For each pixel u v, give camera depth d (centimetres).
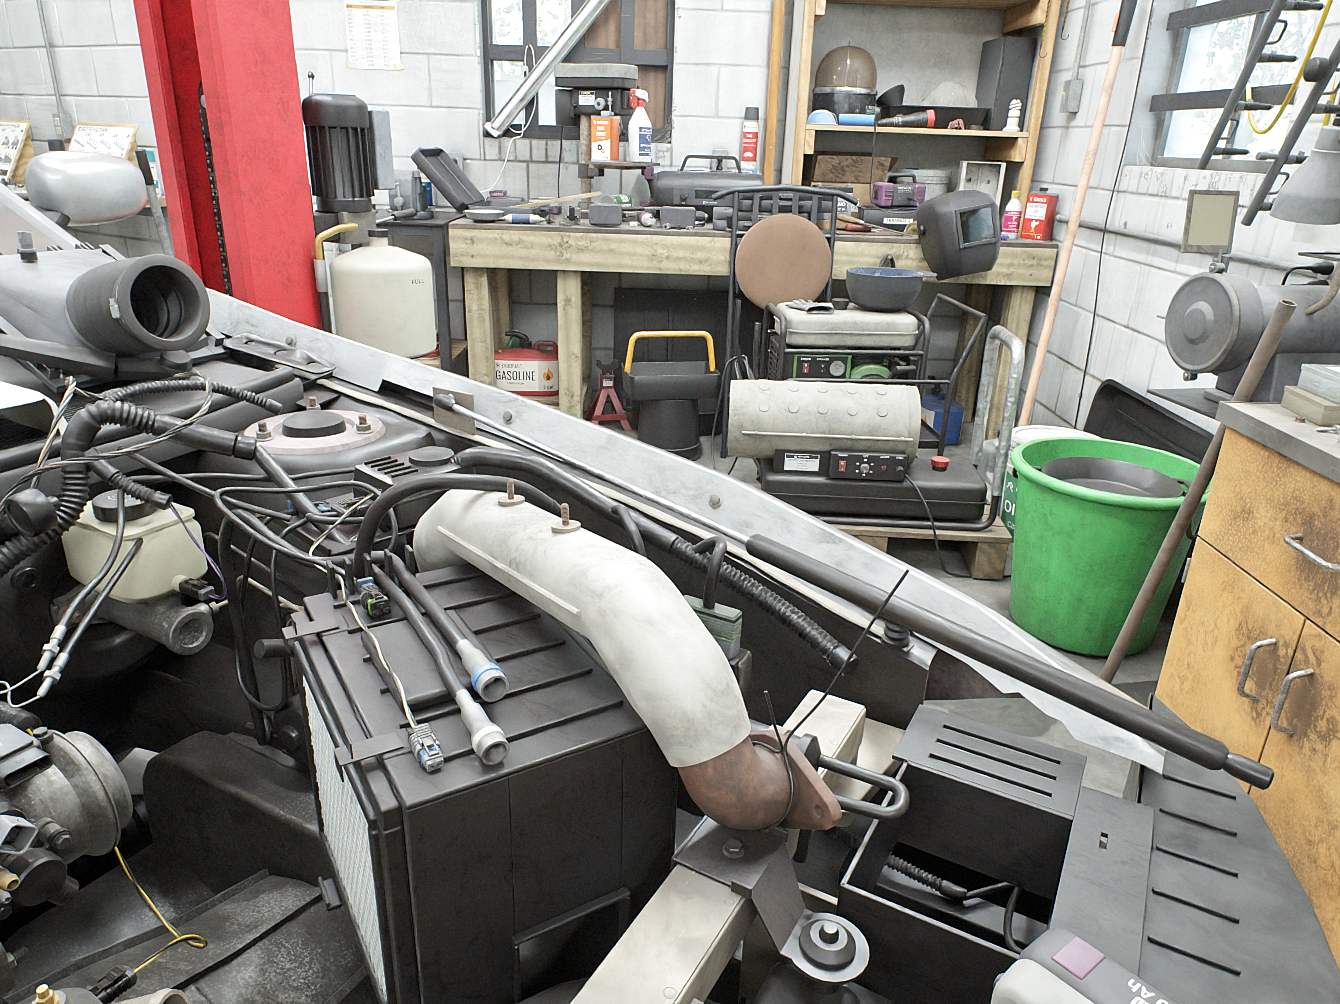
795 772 59.2
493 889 58.2
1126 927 55.5
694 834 60.2
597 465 103.6
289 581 101.2
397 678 61.4
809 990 55.1
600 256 347.2
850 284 299.8
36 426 96.7
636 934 52.9
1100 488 242.3
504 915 59.5
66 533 88.2
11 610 89.1
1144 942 55.8
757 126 384.8
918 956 56.6
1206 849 63.5
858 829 88.0
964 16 375.3
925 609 77.3
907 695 83.5
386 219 255.2
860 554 88.1
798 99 350.4
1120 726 68.7
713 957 52.7
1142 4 291.8
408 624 69.3
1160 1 283.9
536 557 67.0
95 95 411.7
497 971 60.8
